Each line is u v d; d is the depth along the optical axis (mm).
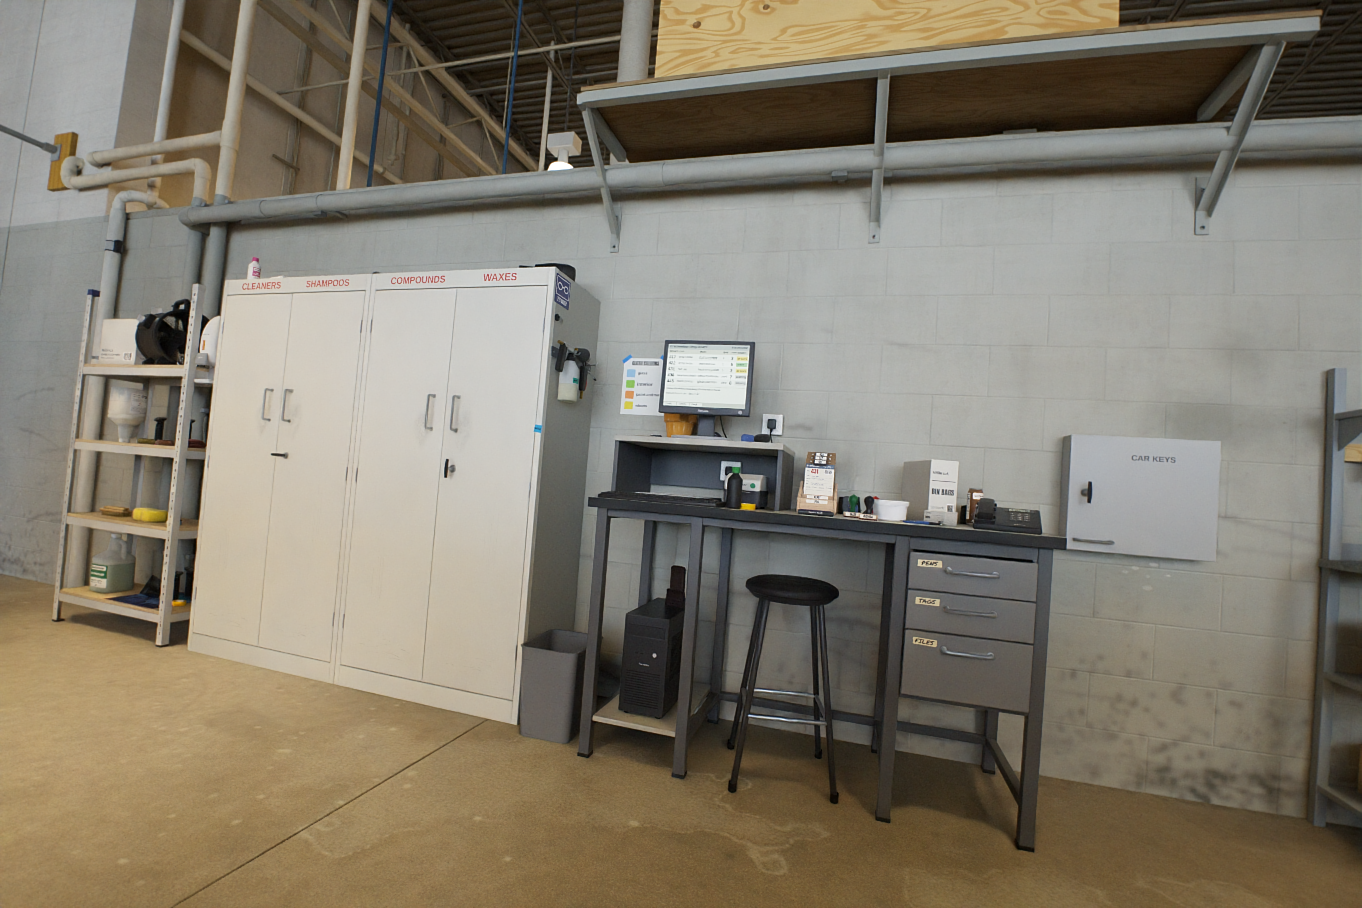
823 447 2545
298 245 3442
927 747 2363
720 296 2711
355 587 2624
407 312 2630
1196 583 2142
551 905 1378
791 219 2640
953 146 2271
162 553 3508
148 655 2767
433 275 2603
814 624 2233
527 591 2387
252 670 2704
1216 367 2162
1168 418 2197
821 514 2008
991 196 2415
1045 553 1768
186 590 3242
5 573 4052
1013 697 1753
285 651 2716
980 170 2431
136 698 2288
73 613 3310
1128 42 1890
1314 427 2067
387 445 2619
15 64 4397
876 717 2360
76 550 3713
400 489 2586
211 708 2266
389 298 2663
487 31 6940
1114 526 2147
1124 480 2146
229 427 2893
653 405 2765
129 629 3124
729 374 2349
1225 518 2129
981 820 1894
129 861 1383
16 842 1401
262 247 3523
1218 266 2177
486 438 2479
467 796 1817
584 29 6772
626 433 2800
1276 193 2137
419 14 6693
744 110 2486
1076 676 2233
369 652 2584
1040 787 2148
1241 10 5723
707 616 2643
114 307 3875
